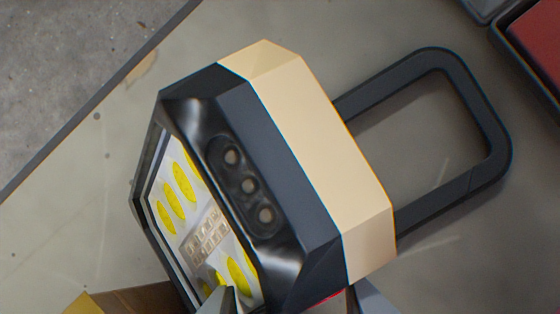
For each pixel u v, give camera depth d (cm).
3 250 34.5
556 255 27.8
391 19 28.9
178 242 25.9
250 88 17.9
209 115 18.0
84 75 109.9
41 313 34.2
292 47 30.2
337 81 29.8
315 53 29.9
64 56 110.6
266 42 19.1
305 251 17.5
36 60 111.9
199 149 18.2
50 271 33.9
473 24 28.0
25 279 34.3
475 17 27.2
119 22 107.8
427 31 28.6
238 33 30.7
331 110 18.0
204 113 18.0
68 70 110.6
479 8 27.6
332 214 17.6
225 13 30.8
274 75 18.0
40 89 112.1
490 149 27.9
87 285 33.5
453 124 28.6
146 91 32.1
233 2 30.7
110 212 32.9
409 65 28.2
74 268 33.6
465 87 27.6
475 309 28.9
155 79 31.9
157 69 31.8
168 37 31.6
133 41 107.4
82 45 109.7
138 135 32.3
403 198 29.4
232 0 30.7
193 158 18.5
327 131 17.9
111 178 32.8
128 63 32.1
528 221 28.1
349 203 17.7
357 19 29.3
